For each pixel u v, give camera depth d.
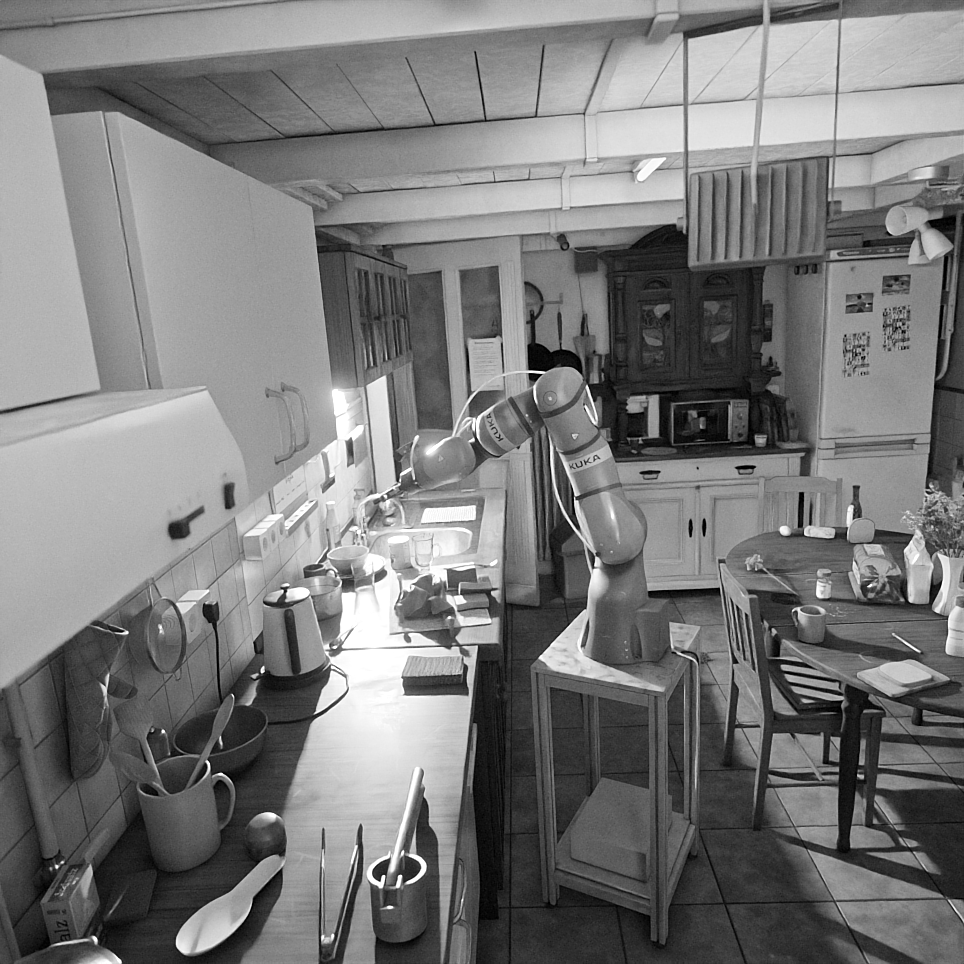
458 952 1.569
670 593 4.607
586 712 2.483
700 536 4.396
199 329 1.076
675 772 2.874
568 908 2.261
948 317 3.978
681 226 0.991
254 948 1.083
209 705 1.748
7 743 1.061
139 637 1.451
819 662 2.139
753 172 0.896
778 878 2.321
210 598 1.675
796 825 2.545
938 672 2.038
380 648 2.039
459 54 1.263
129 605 1.421
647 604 2.069
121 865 1.270
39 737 1.142
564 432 1.962
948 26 1.273
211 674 1.768
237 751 1.452
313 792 1.433
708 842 2.495
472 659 1.935
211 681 1.766
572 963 2.071
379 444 3.708
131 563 0.580
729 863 2.396
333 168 1.759
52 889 1.034
